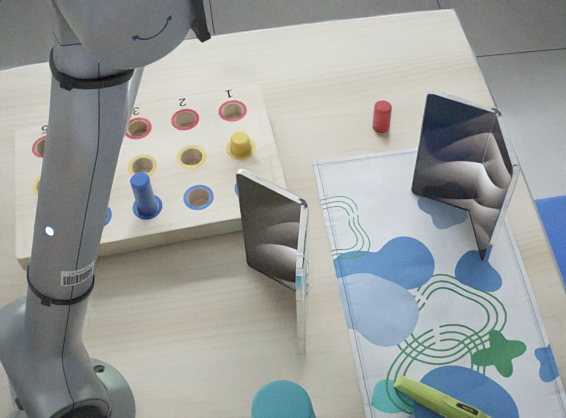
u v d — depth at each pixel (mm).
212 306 763
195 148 837
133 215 792
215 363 730
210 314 759
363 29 969
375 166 847
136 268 789
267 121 855
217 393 713
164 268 788
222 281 778
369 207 818
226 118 858
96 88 419
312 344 738
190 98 877
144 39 377
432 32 964
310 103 903
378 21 977
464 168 761
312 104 902
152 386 718
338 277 774
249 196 679
